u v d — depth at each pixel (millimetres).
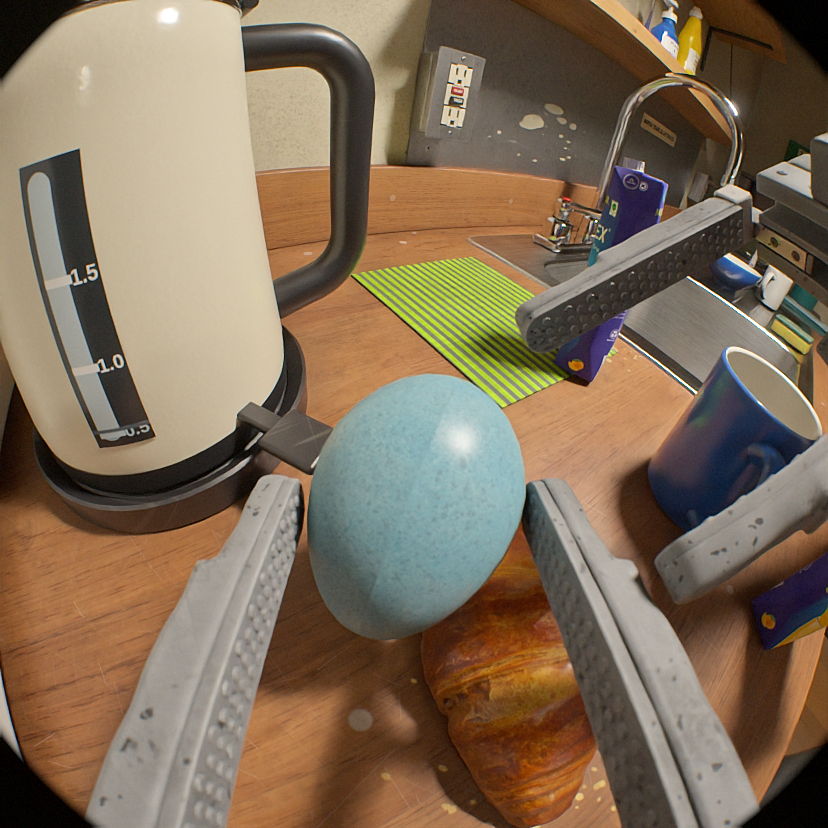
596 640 57
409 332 304
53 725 72
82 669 97
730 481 160
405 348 287
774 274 642
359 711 117
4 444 159
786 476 53
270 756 97
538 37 373
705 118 568
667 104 608
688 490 183
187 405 139
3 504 133
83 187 73
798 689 110
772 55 407
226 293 136
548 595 82
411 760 104
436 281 377
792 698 107
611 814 84
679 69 380
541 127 500
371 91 151
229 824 71
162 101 76
